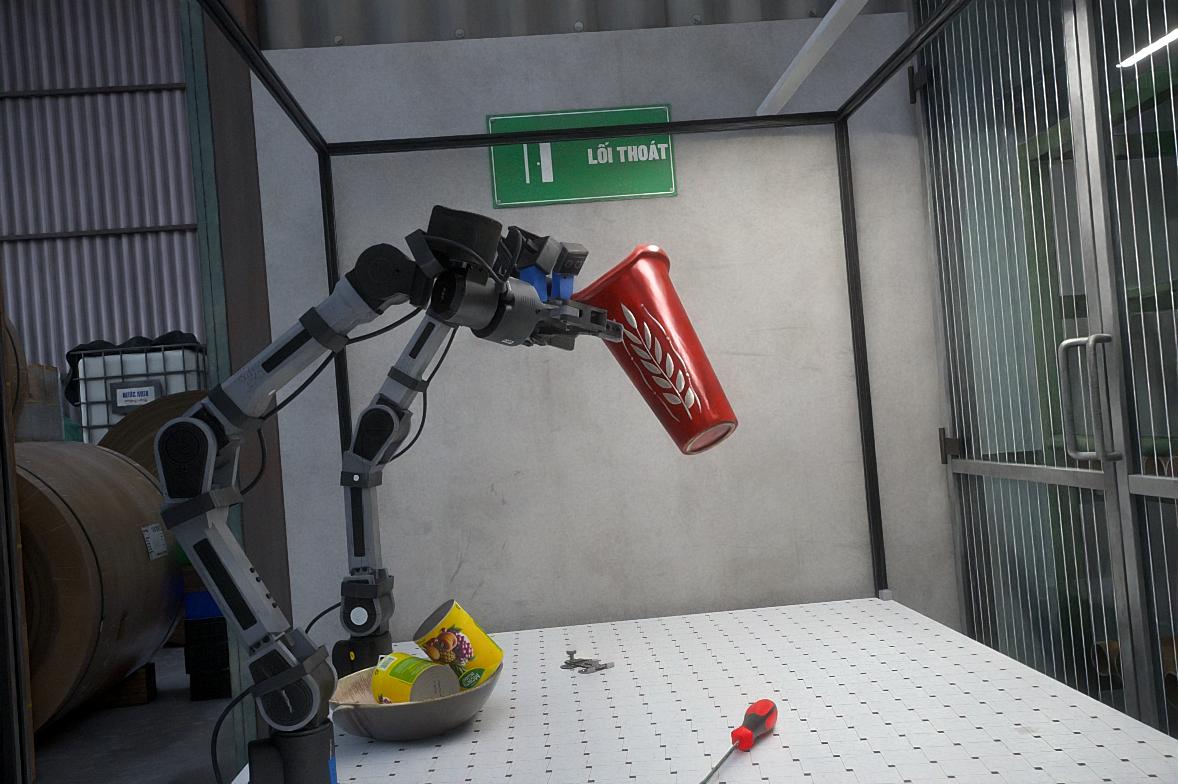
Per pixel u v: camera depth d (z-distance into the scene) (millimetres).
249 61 1422
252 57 1407
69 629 3809
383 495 1960
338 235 1967
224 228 1953
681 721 1288
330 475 1955
